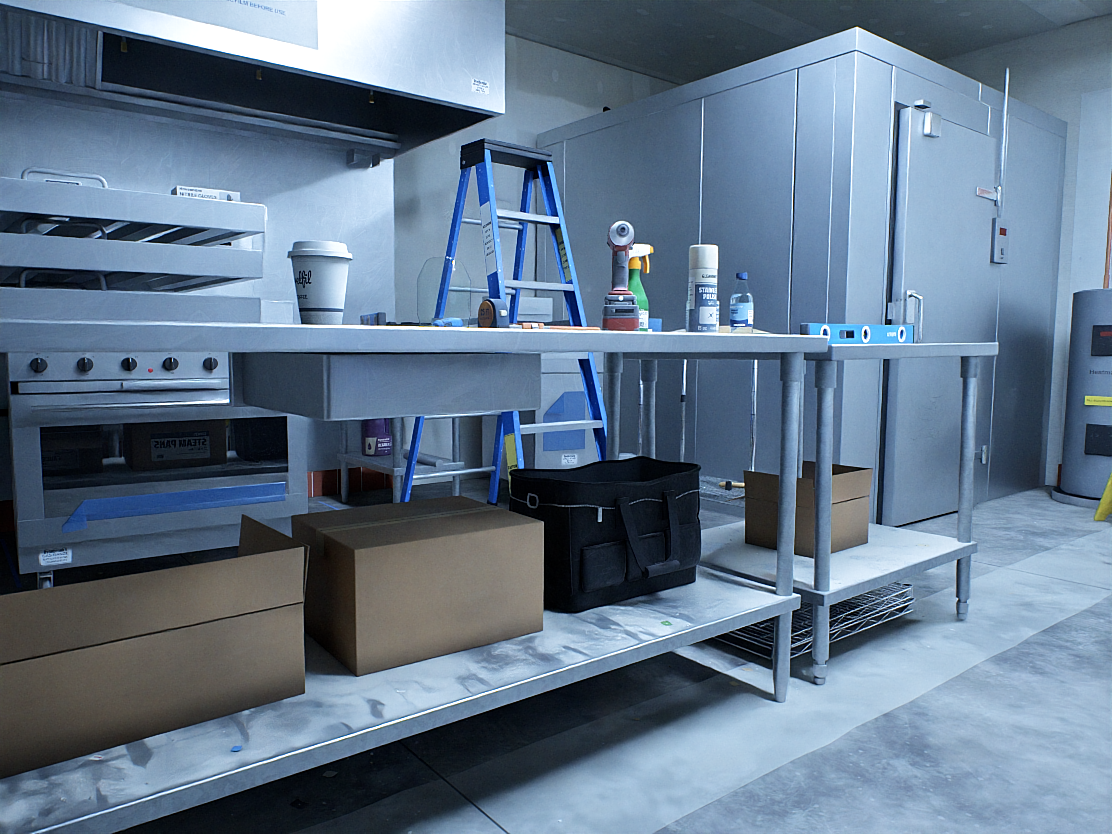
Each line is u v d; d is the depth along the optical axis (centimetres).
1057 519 416.3
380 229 476.5
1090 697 203.9
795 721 189.9
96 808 105.0
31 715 113.5
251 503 289.3
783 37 522.6
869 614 251.9
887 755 174.4
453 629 158.3
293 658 138.2
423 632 154.4
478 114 395.9
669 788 160.8
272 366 161.3
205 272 116.7
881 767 169.4
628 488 188.5
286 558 135.0
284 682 137.5
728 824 148.8
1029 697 203.7
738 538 266.0
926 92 390.5
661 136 446.1
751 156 398.8
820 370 202.6
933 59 559.9
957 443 424.2
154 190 400.2
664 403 454.8
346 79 332.6
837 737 182.2
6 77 344.8
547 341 139.7
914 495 400.1
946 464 418.4
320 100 446.5
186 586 125.1
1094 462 446.7
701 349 164.4
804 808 154.1
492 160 352.1
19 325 92.3
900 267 379.2
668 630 172.6
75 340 95.8
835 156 362.3
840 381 366.2
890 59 368.8
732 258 411.4
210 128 410.1
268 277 438.1
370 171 469.8
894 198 379.1
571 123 506.7
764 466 402.2
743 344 172.5
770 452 398.9
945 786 162.1
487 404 161.6
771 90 387.5
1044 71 509.5
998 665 224.2
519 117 531.6
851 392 369.6
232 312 118.4
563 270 357.1
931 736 183.0
